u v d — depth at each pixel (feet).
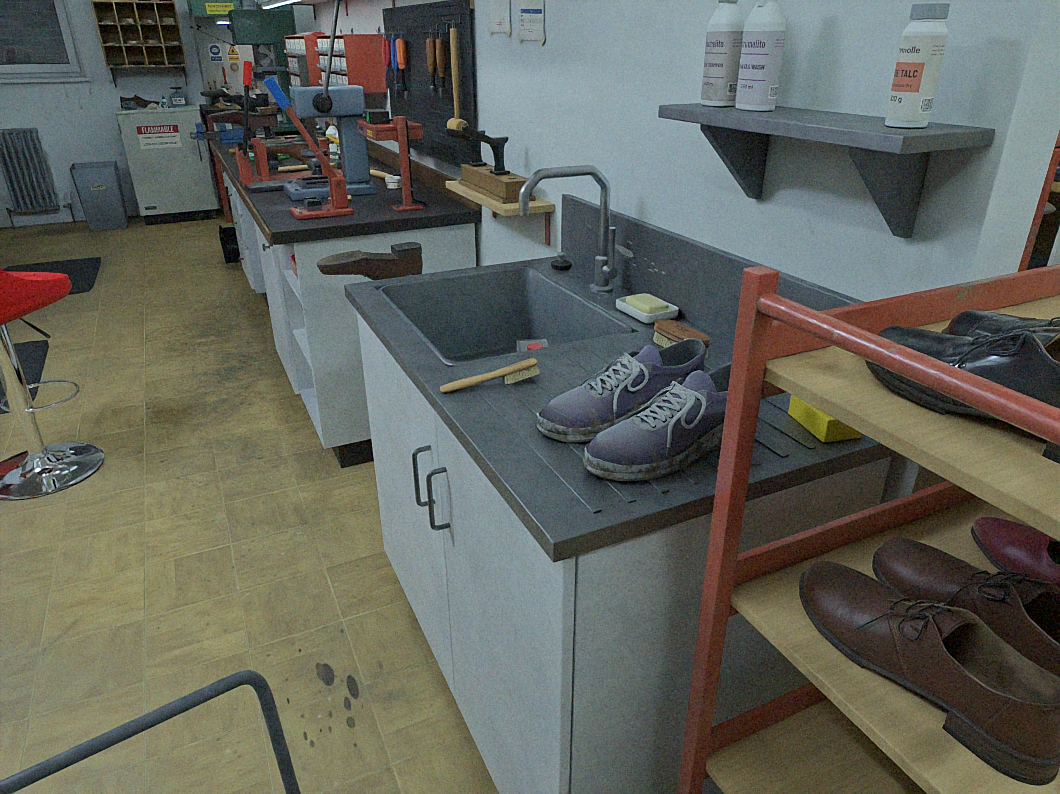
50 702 5.634
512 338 6.284
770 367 2.429
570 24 5.632
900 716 2.354
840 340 2.029
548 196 6.528
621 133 5.290
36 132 19.007
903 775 3.245
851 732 3.447
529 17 6.178
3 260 16.954
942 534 3.211
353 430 8.506
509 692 3.909
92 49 19.130
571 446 3.378
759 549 2.916
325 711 5.546
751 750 3.362
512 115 6.875
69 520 7.766
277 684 5.780
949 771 2.177
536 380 4.030
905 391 2.200
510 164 7.129
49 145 19.545
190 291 14.802
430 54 8.031
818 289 3.804
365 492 8.219
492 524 3.605
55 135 19.515
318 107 8.324
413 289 5.714
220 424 9.686
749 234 4.290
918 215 3.280
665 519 2.967
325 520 7.746
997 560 2.986
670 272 4.953
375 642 6.177
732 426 2.529
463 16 7.287
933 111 3.122
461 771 5.086
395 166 10.580
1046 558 2.848
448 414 3.700
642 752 3.635
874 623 2.504
